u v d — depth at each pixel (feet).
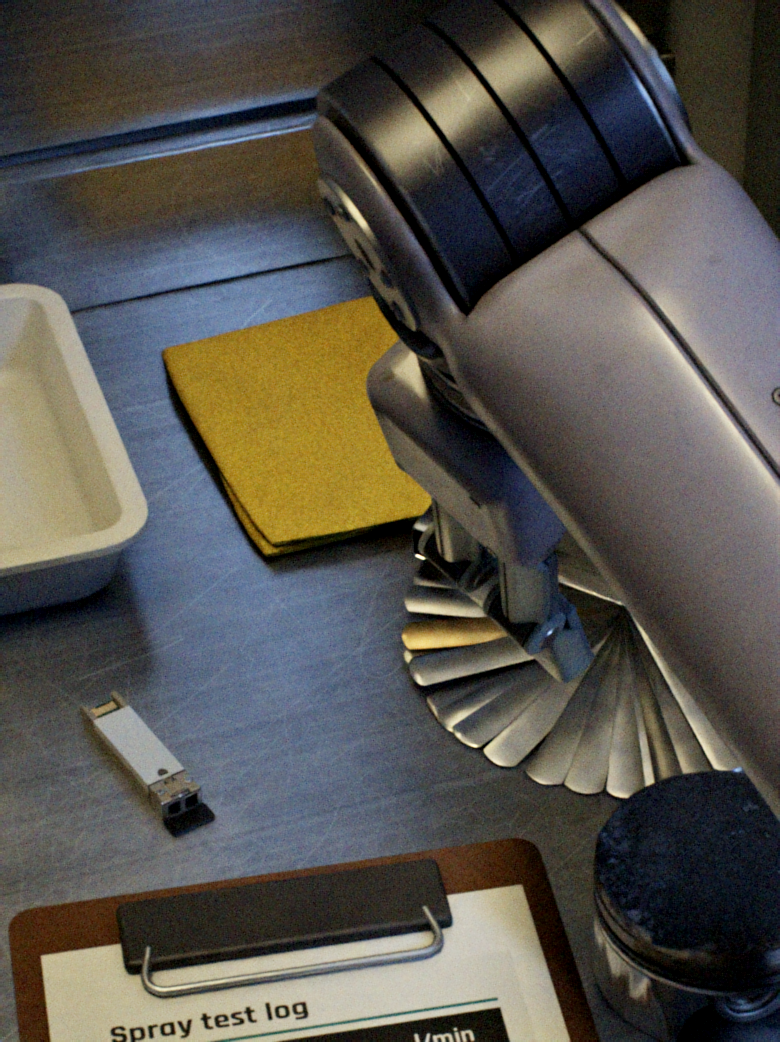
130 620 3.151
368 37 3.600
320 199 3.668
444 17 1.891
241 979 2.691
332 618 3.149
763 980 2.581
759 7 3.758
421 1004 2.676
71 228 3.563
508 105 1.834
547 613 2.474
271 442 3.363
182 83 3.546
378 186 1.846
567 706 3.004
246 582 3.201
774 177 3.838
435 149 1.832
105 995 2.690
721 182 1.846
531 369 1.807
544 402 1.805
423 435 2.196
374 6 3.576
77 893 2.817
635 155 1.851
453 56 1.854
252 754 2.975
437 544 2.519
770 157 3.836
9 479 3.338
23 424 3.425
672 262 1.793
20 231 3.540
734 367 1.755
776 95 3.771
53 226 3.552
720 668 1.752
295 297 3.661
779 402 1.747
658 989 2.617
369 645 3.112
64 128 3.526
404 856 2.837
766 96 3.802
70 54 3.467
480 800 2.915
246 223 3.650
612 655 3.052
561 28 1.843
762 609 1.722
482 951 2.729
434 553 2.539
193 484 3.347
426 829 2.883
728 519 1.735
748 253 1.805
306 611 3.159
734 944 2.562
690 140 1.880
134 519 3.105
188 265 3.658
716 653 1.751
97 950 2.737
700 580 1.747
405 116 1.841
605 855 2.655
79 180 3.525
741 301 1.778
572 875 2.828
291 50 3.572
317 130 1.906
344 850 2.860
